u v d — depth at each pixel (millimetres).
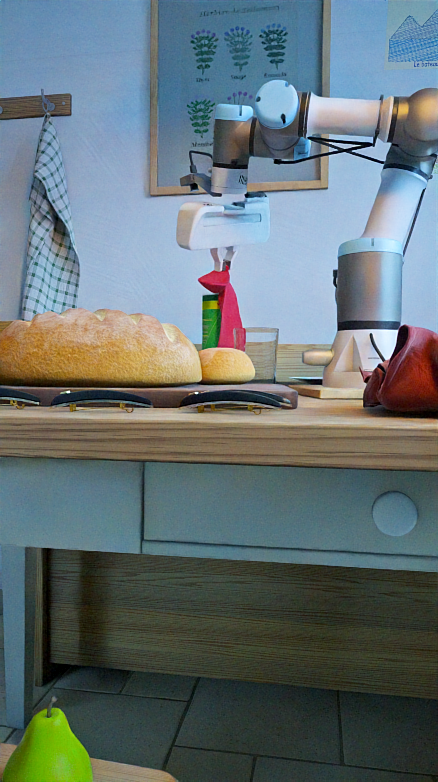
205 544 532
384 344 828
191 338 1818
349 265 846
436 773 1196
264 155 1020
